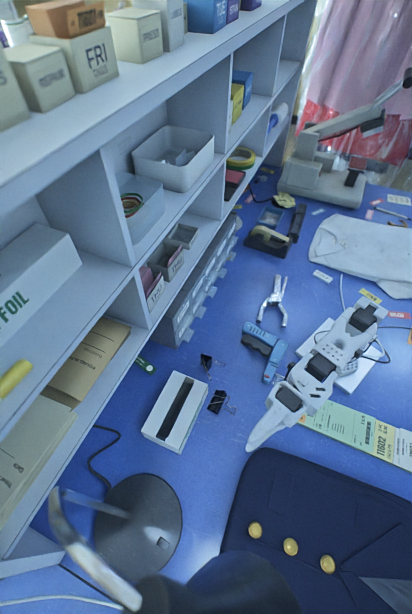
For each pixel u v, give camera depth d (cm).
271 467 55.5
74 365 46.5
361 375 69.8
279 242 96.8
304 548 48.4
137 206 46.4
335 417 64.4
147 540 50.3
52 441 40.7
